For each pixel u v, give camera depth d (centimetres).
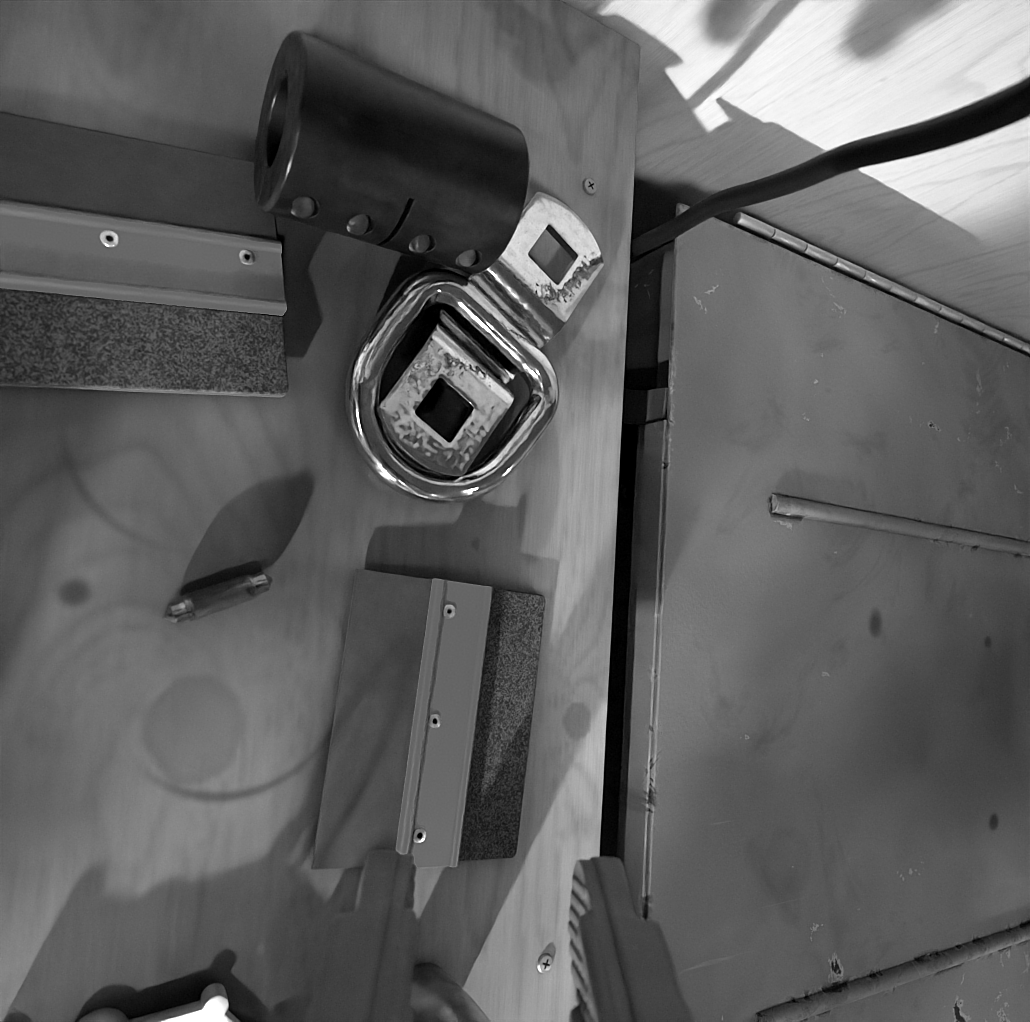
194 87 24.2
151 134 23.5
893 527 41.1
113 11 23.1
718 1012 32.9
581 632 31.0
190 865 22.9
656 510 33.3
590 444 31.7
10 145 21.3
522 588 29.6
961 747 44.0
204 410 23.8
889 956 39.4
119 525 22.4
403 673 26.3
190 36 24.2
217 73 24.6
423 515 27.6
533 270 28.0
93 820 21.6
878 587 40.6
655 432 33.9
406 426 25.4
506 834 28.2
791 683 36.6
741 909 34.0
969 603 45.2
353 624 25.6
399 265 27.6
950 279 56.7
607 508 32.0
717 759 33.7
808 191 46.2
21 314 21.0
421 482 26.2
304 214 22.8
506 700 28.5
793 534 37.2
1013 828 46.5
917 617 42.4
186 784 23.0
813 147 41.9
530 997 28.8
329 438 25.9
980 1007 43.5
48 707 21.2
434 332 26.0
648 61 36.2
